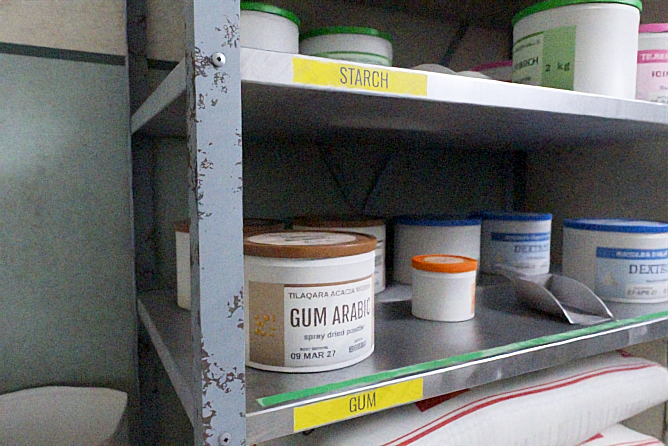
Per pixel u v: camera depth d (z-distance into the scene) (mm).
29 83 872
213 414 443
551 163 1386
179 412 1042
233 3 424
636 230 877
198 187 421
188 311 827
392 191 1258
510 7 1177
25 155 877
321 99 528
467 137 979
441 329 729
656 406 1157
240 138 436
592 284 922
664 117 749
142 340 978
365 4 1180
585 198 1298
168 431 1034
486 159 1403
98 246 944
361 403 523
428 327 739
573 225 952
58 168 903
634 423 1205
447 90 547
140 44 936
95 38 915
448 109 599
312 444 634
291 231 730
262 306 564
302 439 653
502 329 730
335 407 508
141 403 986
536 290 823
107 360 967
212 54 419
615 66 743
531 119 694
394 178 1258
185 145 1007
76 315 935
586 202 1296
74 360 939
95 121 926
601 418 820
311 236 662
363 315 598
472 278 782
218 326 439
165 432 1031
